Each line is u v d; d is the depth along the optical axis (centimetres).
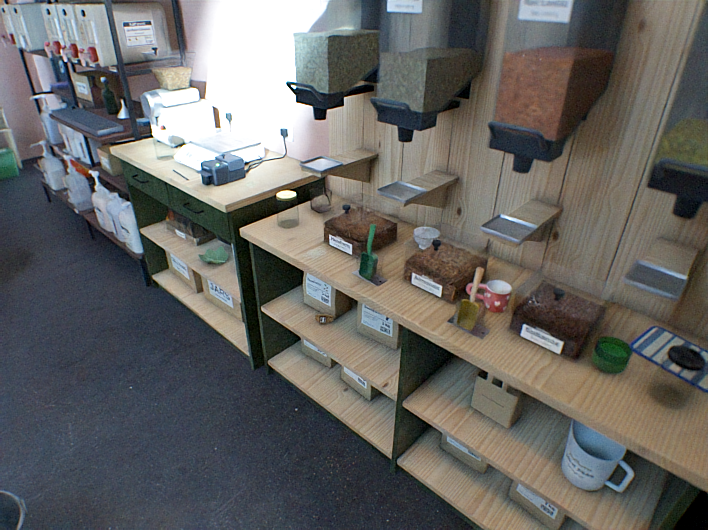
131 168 232.5
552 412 149.9
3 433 189.4
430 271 138.8
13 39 321.7
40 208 385.6
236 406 204.9
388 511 163.8
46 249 325.0
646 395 106.3
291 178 197.5
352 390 200.5
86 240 336.8
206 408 203.7
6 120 471.1
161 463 179.4
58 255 317.8
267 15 196.3
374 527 158.7
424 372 159.2
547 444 139.2
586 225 134.9
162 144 239.8
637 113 114.6
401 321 133.5
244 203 180.2
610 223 129.9
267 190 186.4
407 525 159.4
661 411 102.2
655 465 132.3
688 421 99.6
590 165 127.6
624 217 126.6
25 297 274.4
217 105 249.9
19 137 485.7
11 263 308.3
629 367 114.4
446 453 173.3
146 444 186.9
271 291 201.0
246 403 206.5
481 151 149.5
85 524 157.5
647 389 108.0
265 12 196.4
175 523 158.9
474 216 161.1
